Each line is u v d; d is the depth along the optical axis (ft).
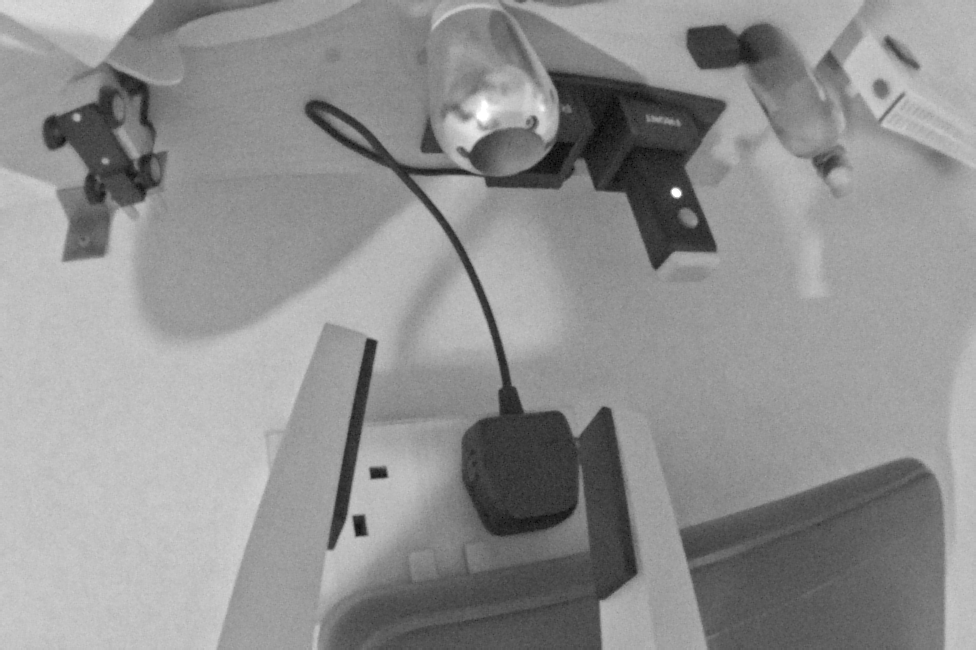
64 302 0.949
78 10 0.390
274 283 1.067
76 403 0.888
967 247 1.841
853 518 0.646
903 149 1.967
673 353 1.204
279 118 0.936
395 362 1.061
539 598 0.539
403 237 1.167
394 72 0.896
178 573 0.829
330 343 0.293
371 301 1.097
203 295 1.025
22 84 0.672
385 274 1.125
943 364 1.467
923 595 0.624
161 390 0.940
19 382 0.868
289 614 0.187
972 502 1.285
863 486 0.706
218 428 0.941
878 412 1.298
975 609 1.137
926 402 1.373
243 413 0.961
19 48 0.608
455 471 0.892
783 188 1.539
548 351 1.138
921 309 1.533
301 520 0.217
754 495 1.116
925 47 2.034
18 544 0.758
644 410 1.135
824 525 0.631
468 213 1.225
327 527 0.220
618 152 1.006
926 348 1.465
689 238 0.942
